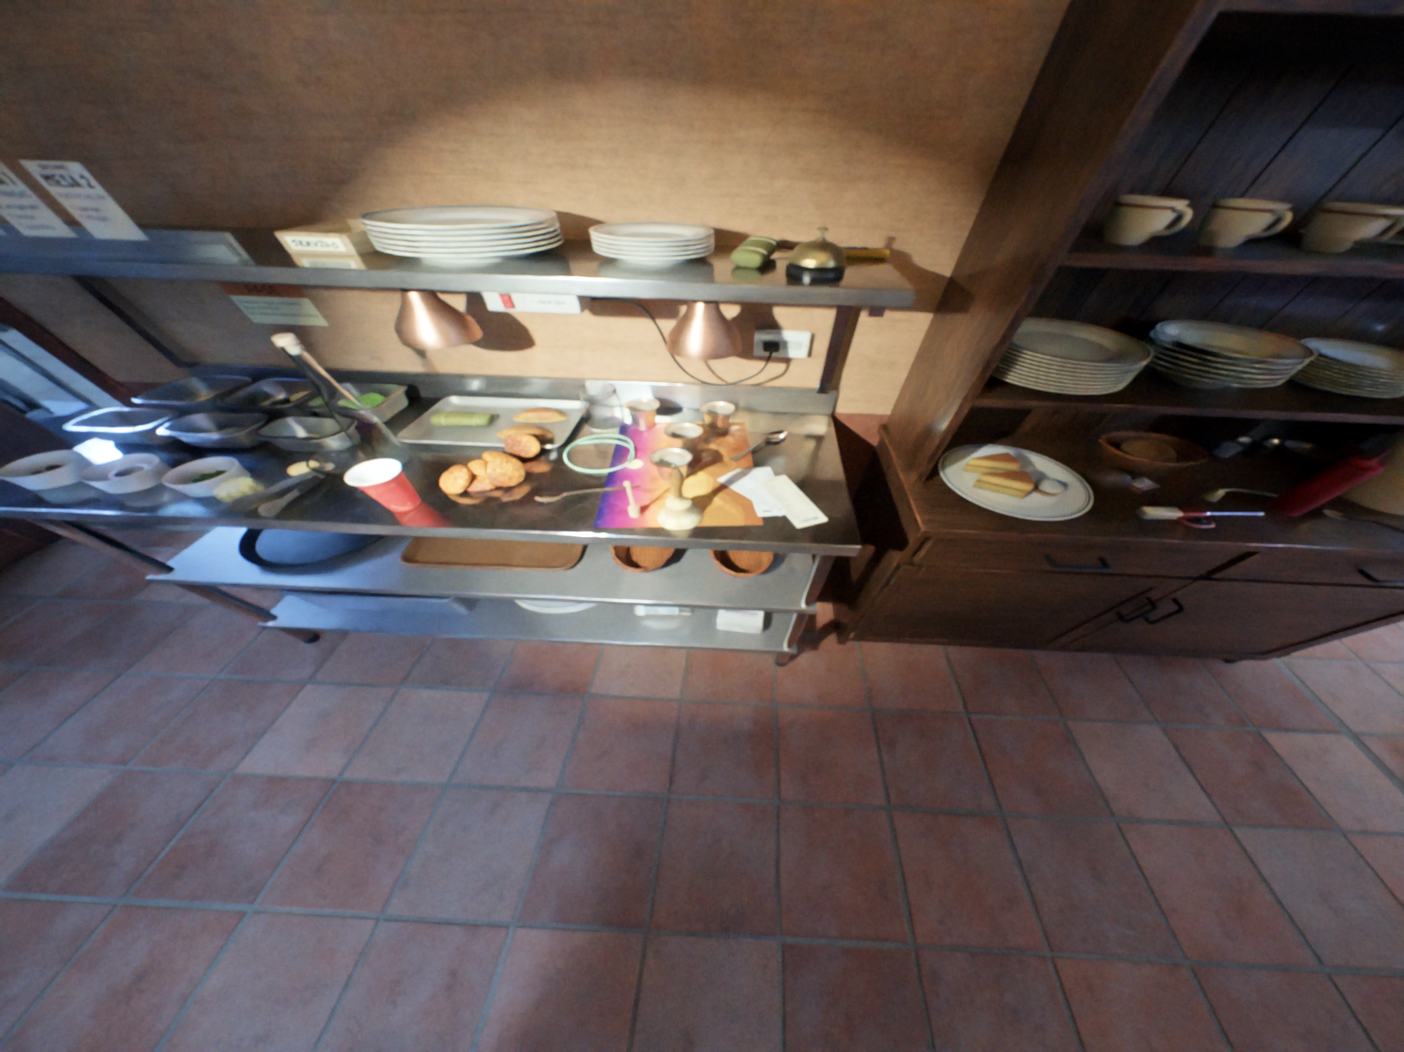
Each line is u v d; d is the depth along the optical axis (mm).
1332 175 697
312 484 849
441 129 708
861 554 1306
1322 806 1167
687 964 913
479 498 843
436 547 1155
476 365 1084
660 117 684
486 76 654
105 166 771
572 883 1007
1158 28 435
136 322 979
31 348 3261
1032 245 607
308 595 1238
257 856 1029
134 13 617
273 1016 845
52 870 1001
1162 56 428
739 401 1119
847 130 687
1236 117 647
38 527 1727
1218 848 1090
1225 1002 892
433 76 657
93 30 633
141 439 923
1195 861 1069
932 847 1077
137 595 1590
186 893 977
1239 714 1355
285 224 836
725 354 777
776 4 584
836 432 1214
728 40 613
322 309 978
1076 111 541
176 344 1050
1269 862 1071
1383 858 1083
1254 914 997
